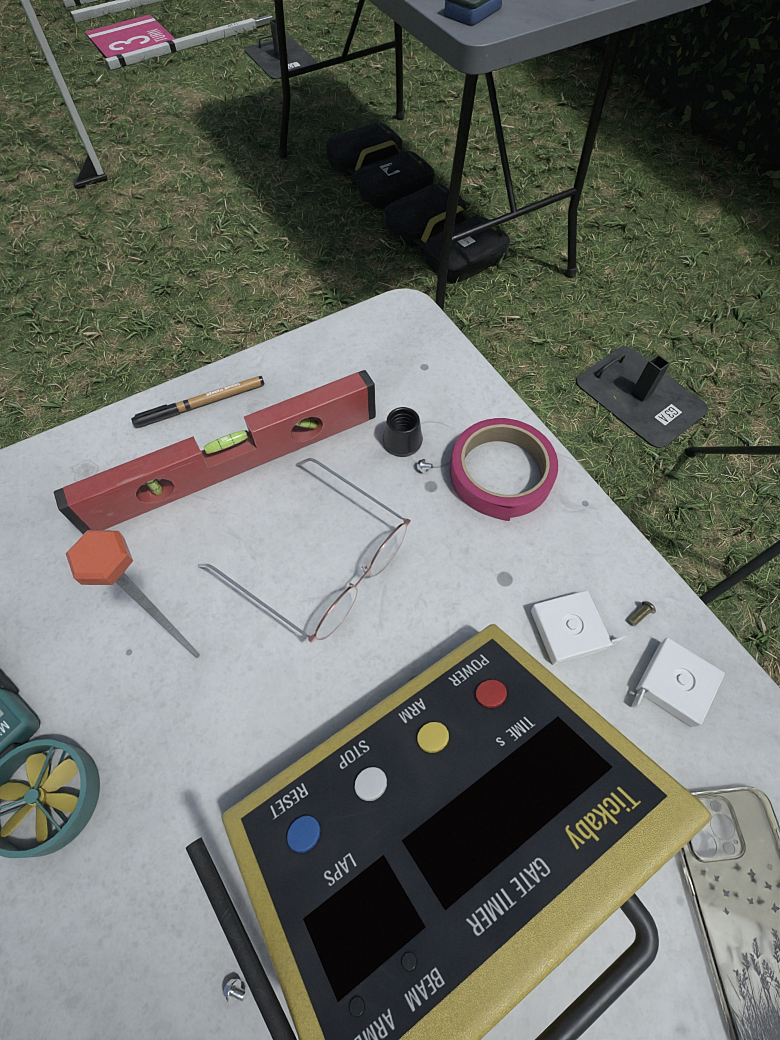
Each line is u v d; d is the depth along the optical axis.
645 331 1.685
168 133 2.163
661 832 0.315
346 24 2.573
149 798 0.434
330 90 2.310
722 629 0.497
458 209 1.814
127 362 1.611
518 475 0.571
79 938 0.393
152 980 0.382
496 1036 0.369
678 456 1.477
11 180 2.023
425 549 0.532
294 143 2.134
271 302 1.738
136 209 1.948
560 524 0.545
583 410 1.547
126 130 2.172
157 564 0.524
